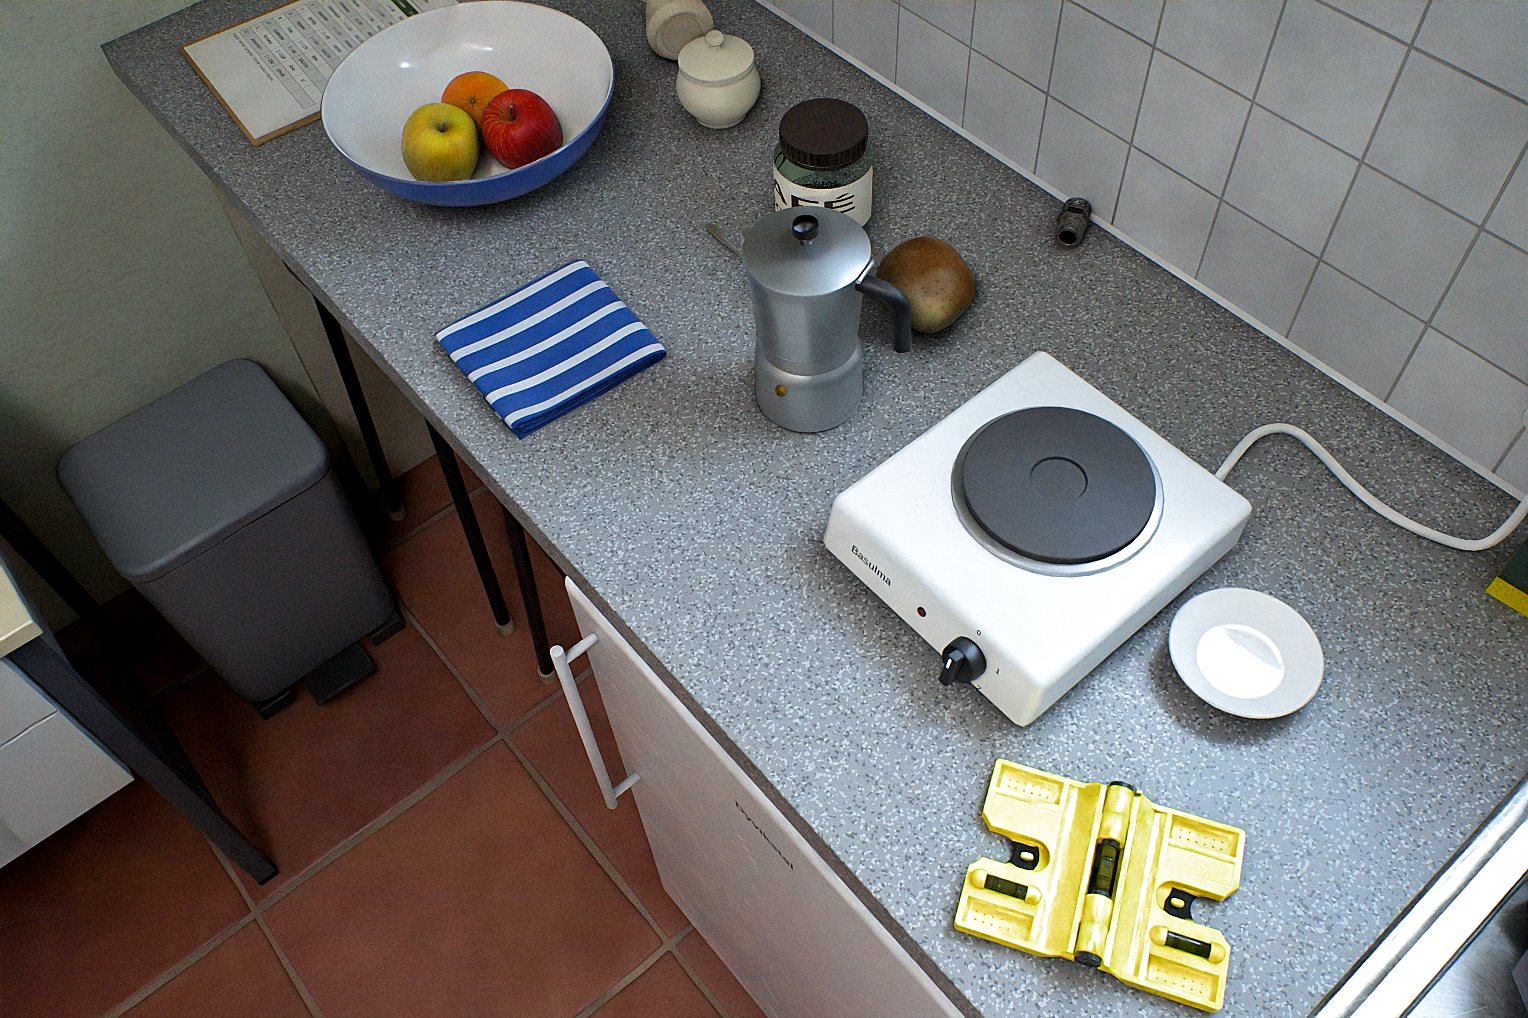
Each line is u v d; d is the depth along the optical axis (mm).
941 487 968
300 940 1767
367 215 1276
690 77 1277
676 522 1038
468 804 1872
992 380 1111
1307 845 858
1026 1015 803
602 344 1146
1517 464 998
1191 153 1082
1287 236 1051
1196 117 1056
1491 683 921
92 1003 1730
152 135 1582
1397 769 886
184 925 1787
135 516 1659
